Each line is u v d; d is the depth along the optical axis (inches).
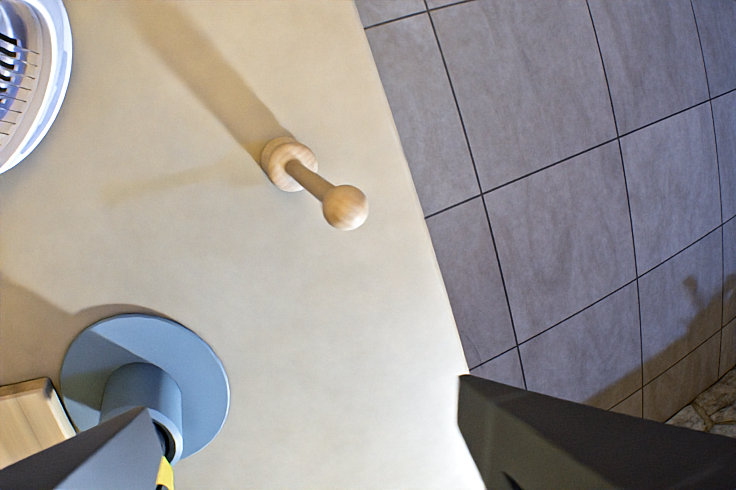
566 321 59.33
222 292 9.98
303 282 10.41
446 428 12.53
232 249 9.81
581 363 62.17
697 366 71.50
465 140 49.31
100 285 9.21
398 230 10.69
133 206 9.03
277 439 11.24
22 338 8.94
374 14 43.52
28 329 8.94
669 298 64.42
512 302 56.10
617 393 66.33
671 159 57.99
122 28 8.07
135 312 9.56
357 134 9.90
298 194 9.90
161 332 9.68
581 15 49.18
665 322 65.52
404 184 10.45
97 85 8.22
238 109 9.13
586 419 2.24
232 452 11.01
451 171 49.77
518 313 56.77
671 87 55.20
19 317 8.82
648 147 56.32
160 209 9.20
